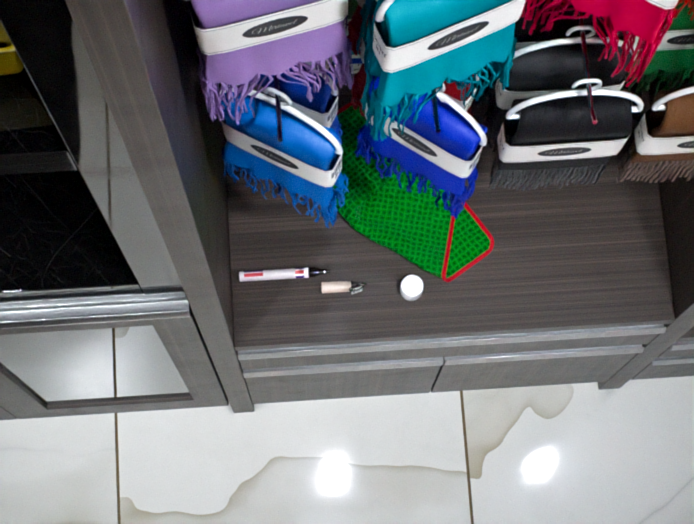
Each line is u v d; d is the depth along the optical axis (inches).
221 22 47.55
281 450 105.39
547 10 55.63
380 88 51.35
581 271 83.66
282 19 48.42
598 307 83.19
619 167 68.10
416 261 82.96
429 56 49.53
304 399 101.99
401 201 84.19
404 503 104.66
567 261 83.78
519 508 104.72
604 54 59.52
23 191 70.25
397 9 45.80
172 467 104.97
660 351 92.91
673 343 91.56
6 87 50.93
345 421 105.95
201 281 66.94
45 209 70.07
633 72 56.58
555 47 59.87
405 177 84.52
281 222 84.02
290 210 84.20
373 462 105.30
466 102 61.35
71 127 48.00
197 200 59.82
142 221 59.08
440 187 64.38
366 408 106.19
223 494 104.59
